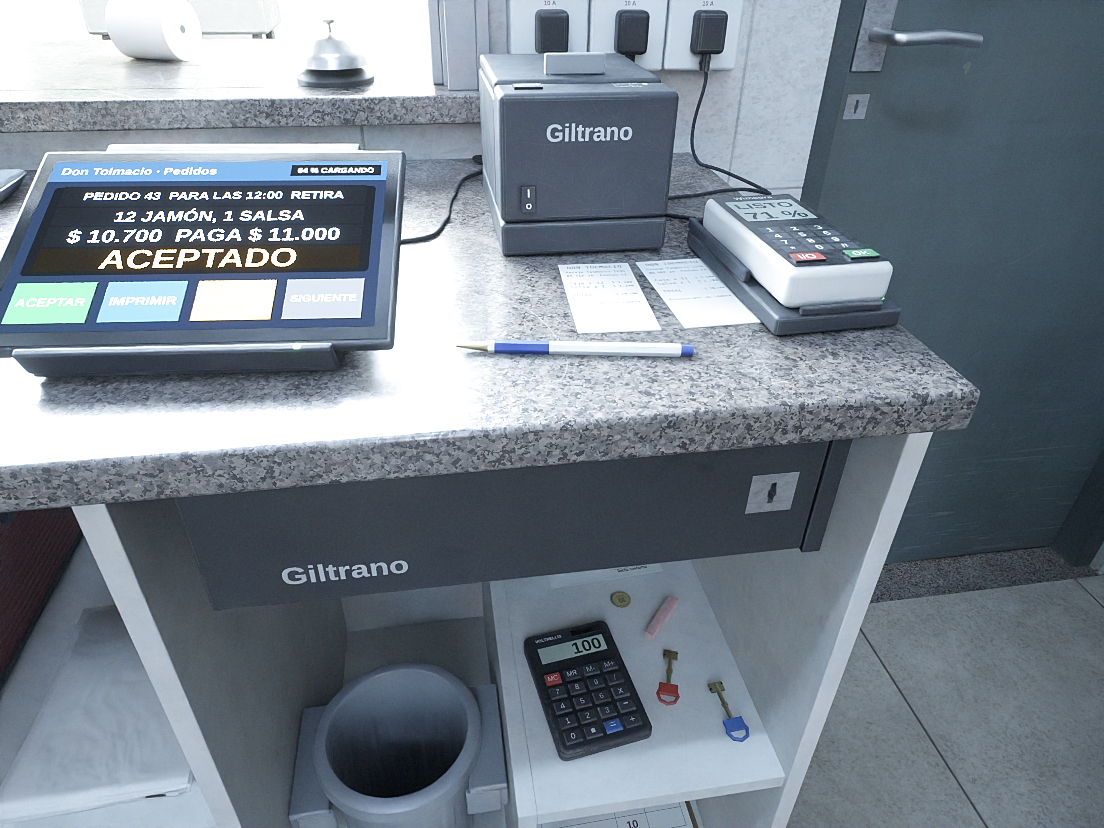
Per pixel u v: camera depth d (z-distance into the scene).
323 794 0.781
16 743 0.673
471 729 0.814
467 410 0.420
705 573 0.910
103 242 0.470
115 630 0.768
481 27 0.770
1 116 0.724
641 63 0.811
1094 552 1.560
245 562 0.443
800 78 0.887
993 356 1.294
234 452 0.387
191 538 0.427
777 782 0.725
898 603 1.485
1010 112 1.048
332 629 1.115
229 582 0.450
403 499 0.436
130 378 0.444
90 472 0.379
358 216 0.492
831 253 0.507
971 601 1.493
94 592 0.824
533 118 0.552
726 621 0.850
